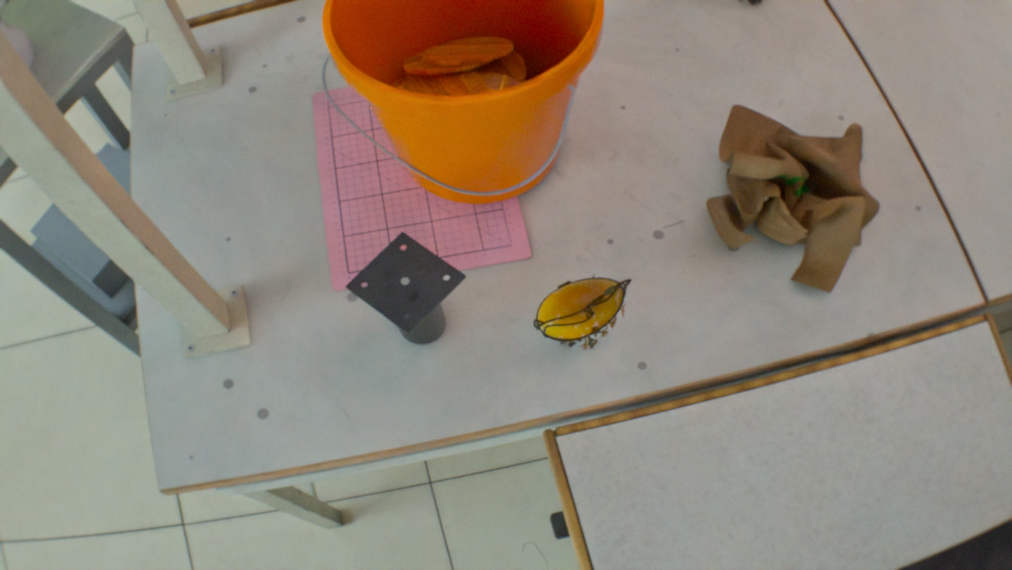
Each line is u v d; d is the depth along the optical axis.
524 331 0.947
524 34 0.979
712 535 0.843
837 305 0.942
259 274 0.990
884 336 0.933
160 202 1.039
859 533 0.831
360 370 0.936
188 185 1.048
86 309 1.476
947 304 0.935
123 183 1.643
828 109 1.056
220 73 1.116
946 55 1.094
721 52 1.099
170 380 0.939
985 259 0.957
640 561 0.836
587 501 0.865
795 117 1.052
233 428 0.913
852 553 0.822
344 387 0.928
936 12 1.131
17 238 1.211
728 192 1.009
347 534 1.579
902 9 1.132
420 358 0.939
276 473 0.892
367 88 0.765
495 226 0.999
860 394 0.897
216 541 1.577
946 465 0.854
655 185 1.017
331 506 1.525
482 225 1.001
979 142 1.029
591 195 1.014
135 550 1.568
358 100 1.085
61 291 1.383
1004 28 1.121
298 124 1.077
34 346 1.768
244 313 0.965
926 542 0.818
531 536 1.565
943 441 0.866
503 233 0.995
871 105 1.057
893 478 0.854
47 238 1.600
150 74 1.132
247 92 1.105
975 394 0.886
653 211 1.002
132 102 1.113
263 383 0.934
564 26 0.910
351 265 0.986
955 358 0.906
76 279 1.669
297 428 0.911
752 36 1.110
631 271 0.971
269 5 1.183
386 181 1.031
